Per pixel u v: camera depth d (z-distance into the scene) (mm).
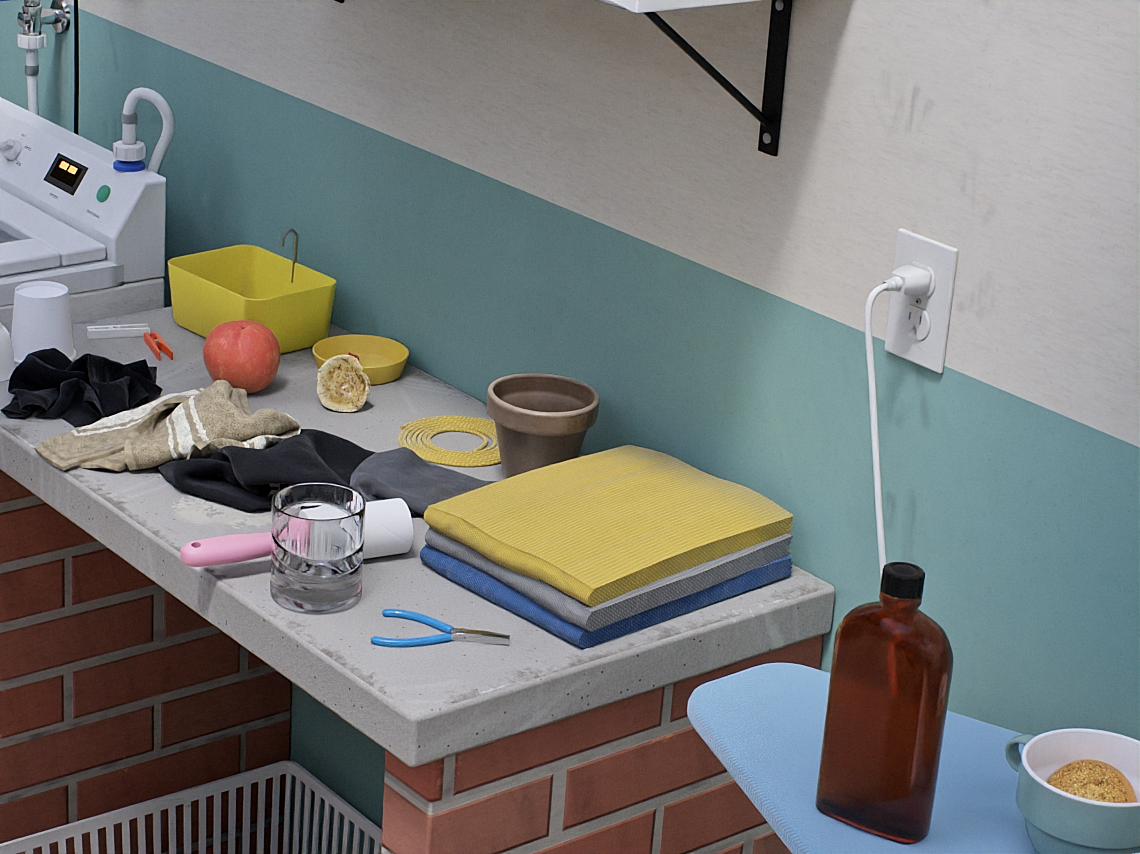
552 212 2595
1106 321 2041
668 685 2255
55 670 2942
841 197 2258
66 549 2897
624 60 2462
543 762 2182
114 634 2981
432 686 2104
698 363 2455
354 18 2818
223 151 3094
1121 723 2104
